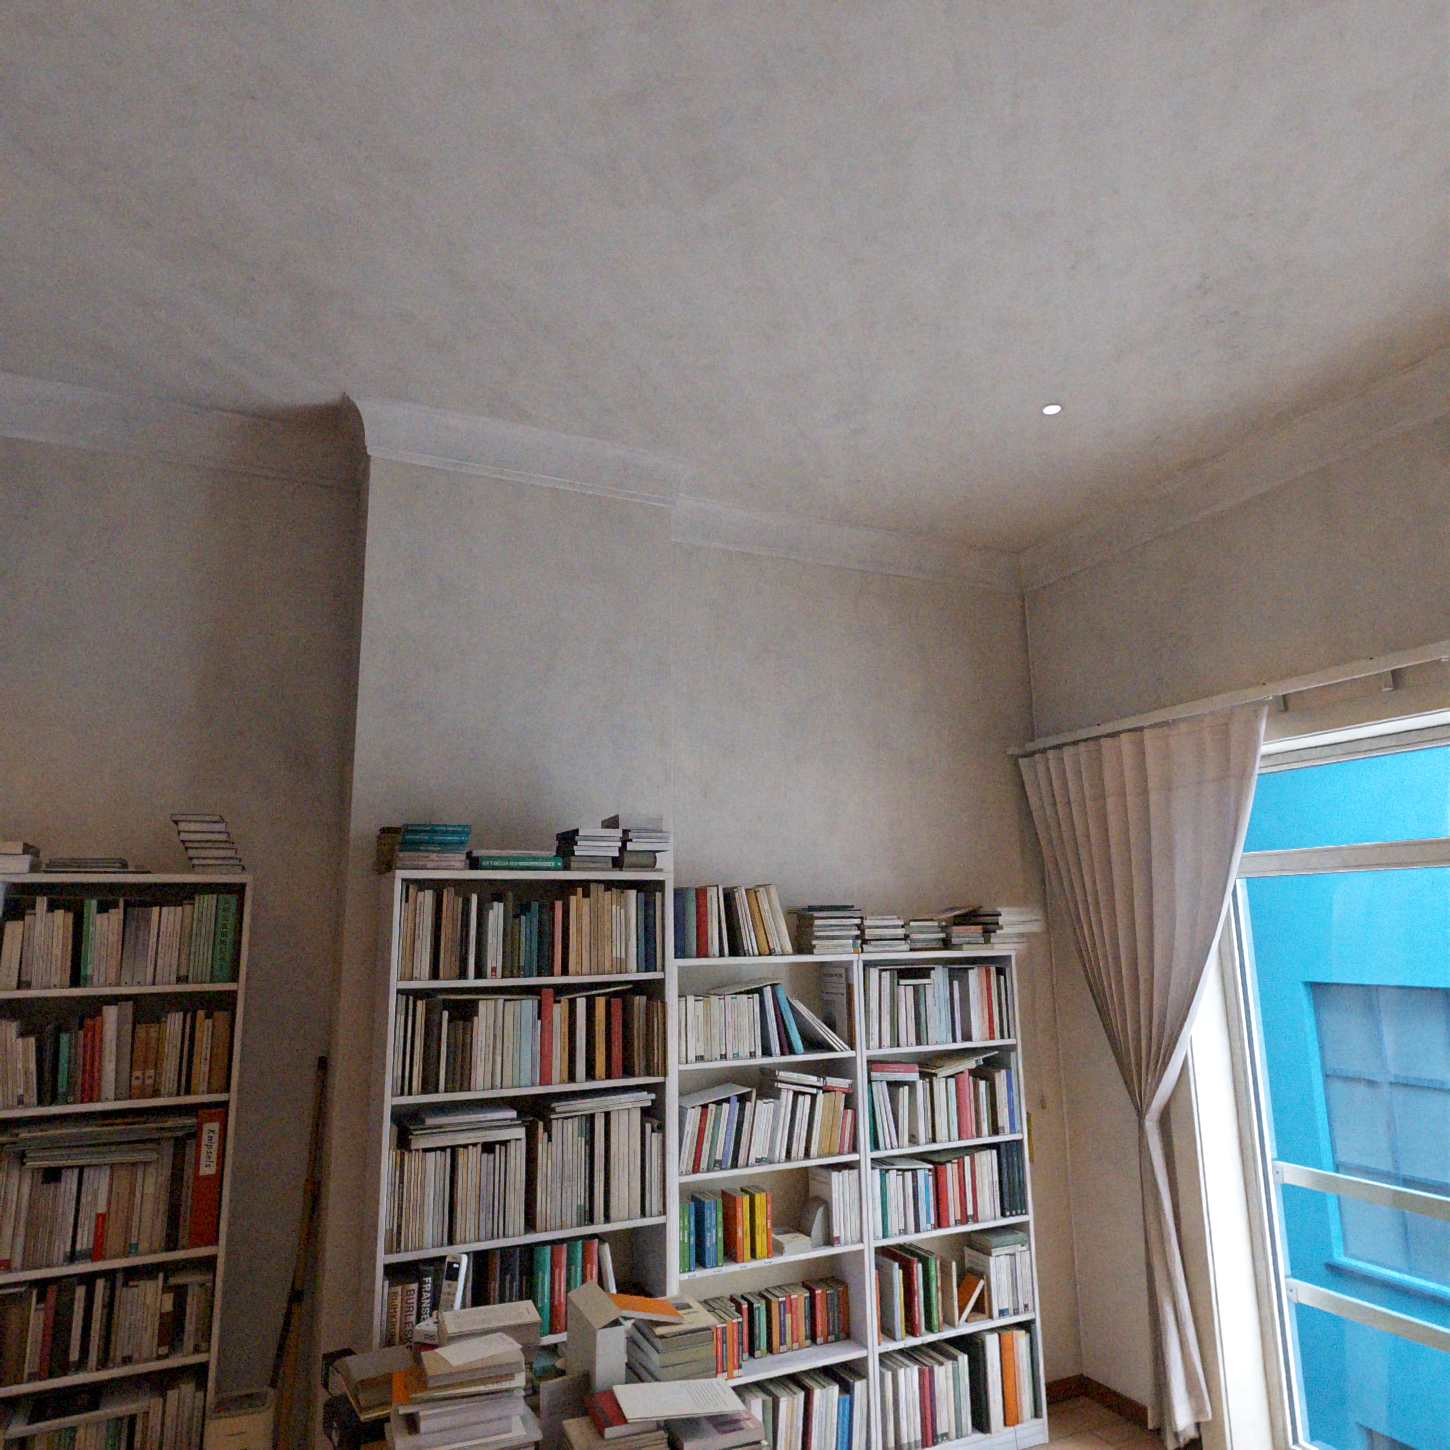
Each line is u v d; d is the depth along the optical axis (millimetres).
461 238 2496
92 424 3200
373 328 2862
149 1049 2741
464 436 3387
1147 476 3898
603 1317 2271
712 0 1866
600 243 2522
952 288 2723
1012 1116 3948
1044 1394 3774
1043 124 2169
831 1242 3555
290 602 3378
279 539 3399
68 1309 2568
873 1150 3672
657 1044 2986
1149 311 2841
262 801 3233
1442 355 3068
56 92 2049
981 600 4662
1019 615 4744
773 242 2528
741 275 2654
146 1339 2623
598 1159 2888
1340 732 3365
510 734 3306
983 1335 3705
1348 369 3160
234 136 2167
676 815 3827
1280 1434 3576
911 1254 3781
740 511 4119
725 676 4024
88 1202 2625
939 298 2766
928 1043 3843
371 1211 2732
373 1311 2577
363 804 3075
